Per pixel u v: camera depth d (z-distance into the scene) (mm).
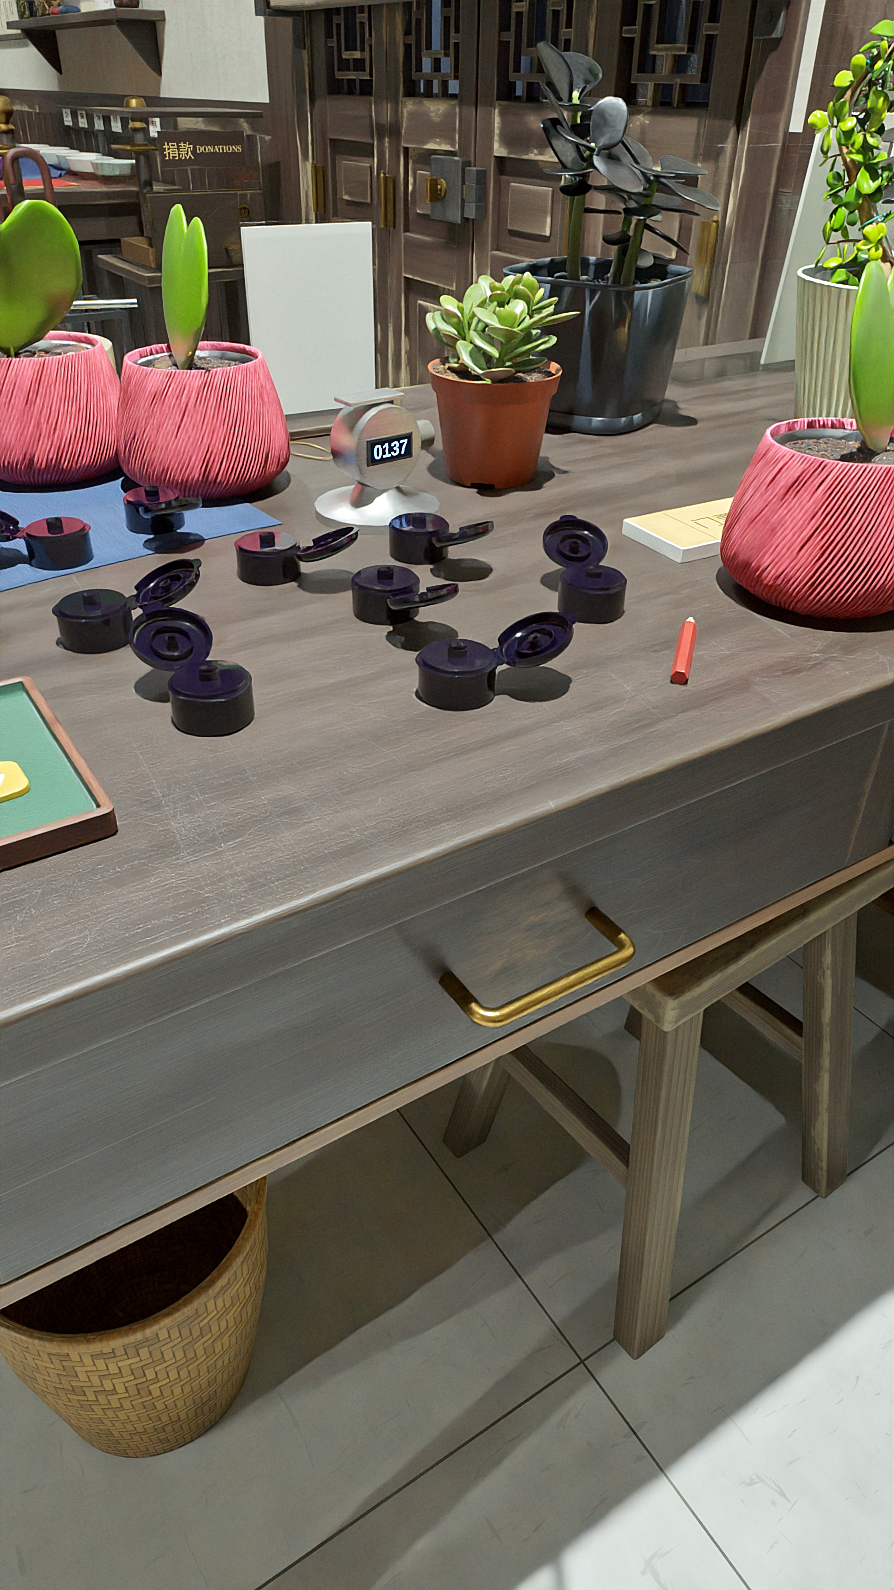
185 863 364
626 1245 955
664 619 537
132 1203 402
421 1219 1110
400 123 1951
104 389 680
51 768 403
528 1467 913
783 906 585
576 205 741
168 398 631
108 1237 407
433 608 544
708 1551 862
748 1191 1145
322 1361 985
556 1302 1037
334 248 764
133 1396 800
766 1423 946
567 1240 1093
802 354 727
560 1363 987
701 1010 794
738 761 449
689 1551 862
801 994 1395
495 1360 989
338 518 634
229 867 362
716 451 787
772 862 549
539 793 403
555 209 1694
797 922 828
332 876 359
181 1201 421
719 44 1333
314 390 811
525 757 425
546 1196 1136
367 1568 849
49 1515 876
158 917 340
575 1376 978
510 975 467
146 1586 836
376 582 523
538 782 410
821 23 1219
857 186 691
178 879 356
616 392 794
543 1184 1148
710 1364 989
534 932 461
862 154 691
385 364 2251
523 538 629
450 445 699
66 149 3346
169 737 433
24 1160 360
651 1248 937
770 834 533
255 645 505
